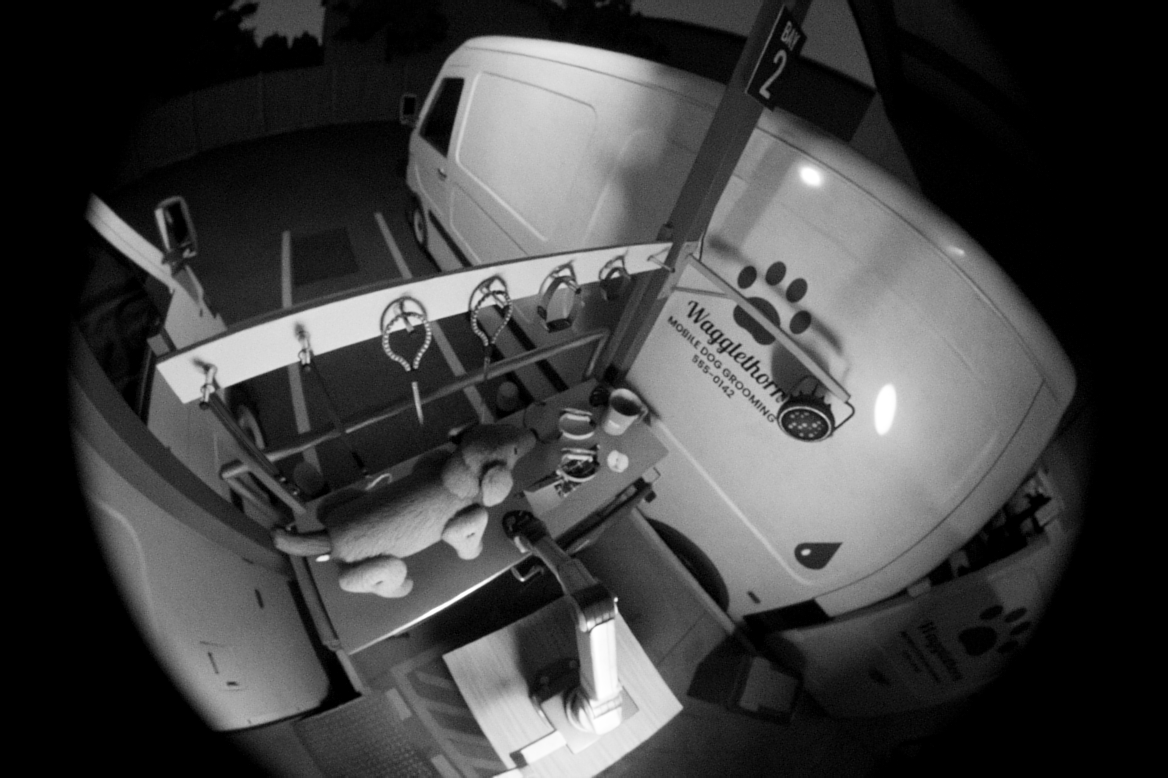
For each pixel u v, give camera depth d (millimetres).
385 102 7922
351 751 661
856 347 909
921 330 745
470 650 743
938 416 733
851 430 961
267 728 529
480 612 1341
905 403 813
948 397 704
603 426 1310
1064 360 380
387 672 1005
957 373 674
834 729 1069
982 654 475
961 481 673
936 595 721
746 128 757
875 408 890
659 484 1758
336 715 760
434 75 8223
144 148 3023
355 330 528
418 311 599
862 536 956
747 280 1139
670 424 1584
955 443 693
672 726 1116
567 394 1389
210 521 463
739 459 1327
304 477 1107
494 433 675
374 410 805
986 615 519
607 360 1388
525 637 813
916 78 1171
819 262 942
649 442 1339
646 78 1175
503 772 379
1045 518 384
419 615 710
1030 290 1156
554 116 1613
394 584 601
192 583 494
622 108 1300
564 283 751
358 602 672
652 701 744
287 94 5710
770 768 920
